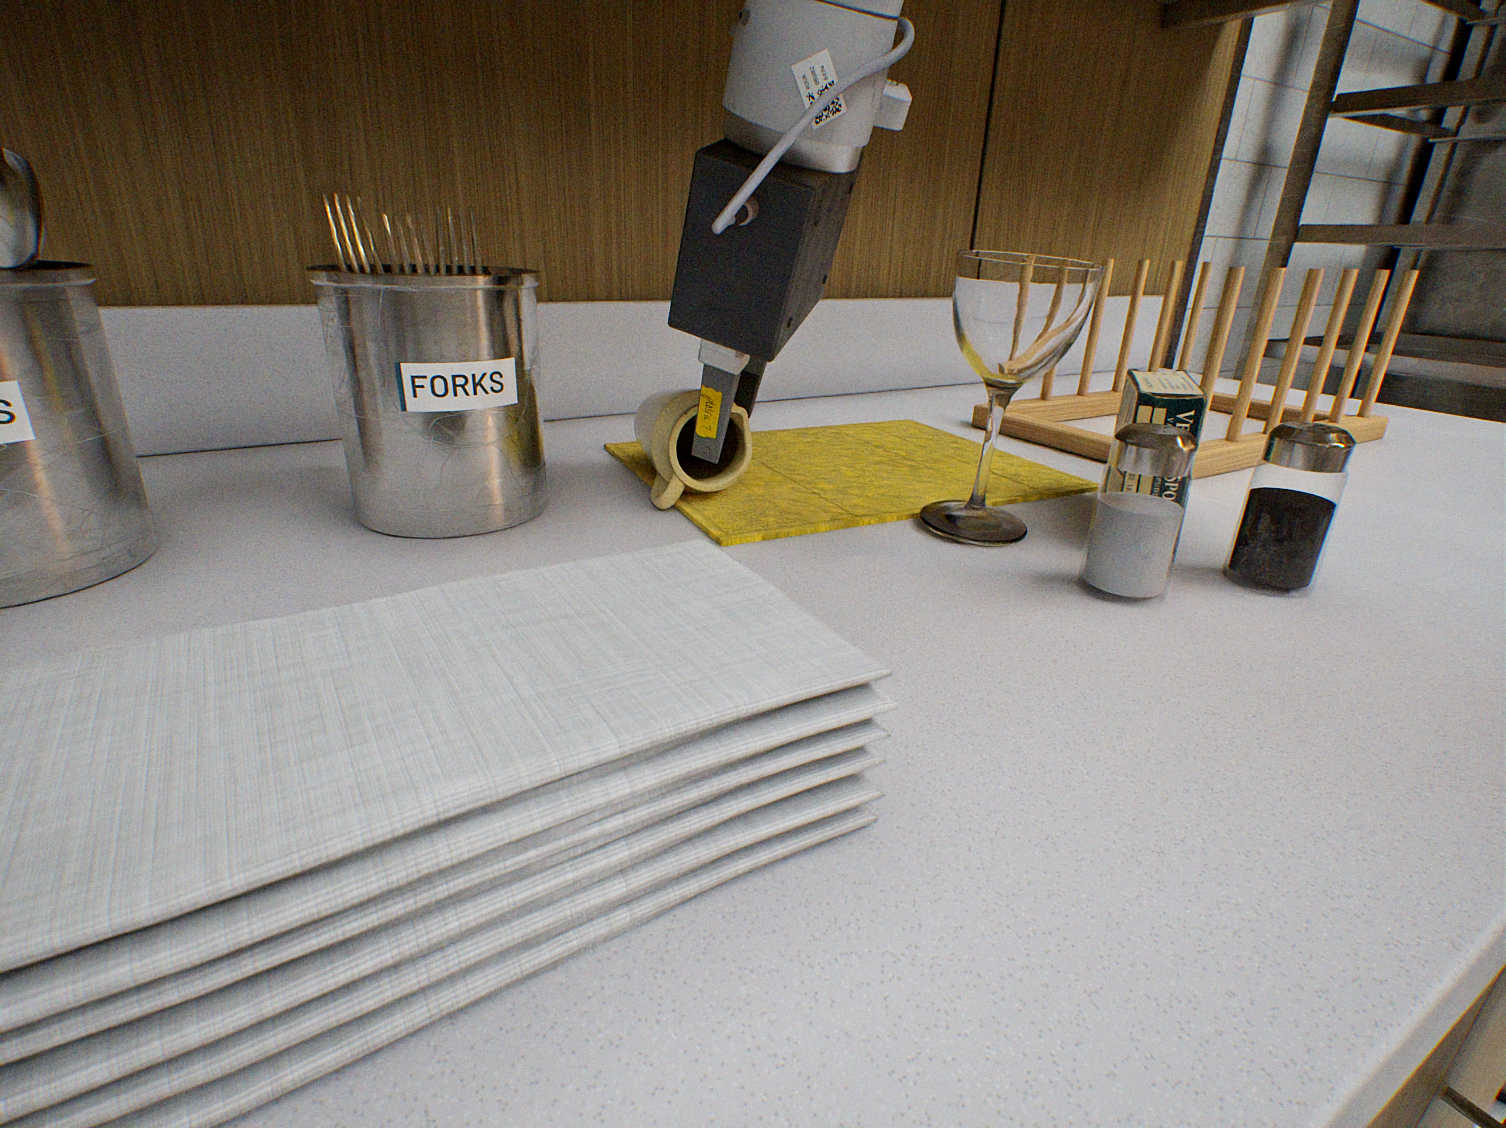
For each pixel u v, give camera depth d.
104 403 0.353
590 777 0.168
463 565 0.392
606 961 0.182
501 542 0.423
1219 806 0.241
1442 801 0.247
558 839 0.166
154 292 0.534
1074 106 0.913
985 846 0.221
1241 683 0.310
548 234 0.655
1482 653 0.341
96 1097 0.133
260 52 0.521
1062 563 0.422
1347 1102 0.160
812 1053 0.163
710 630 0.217
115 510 0.361
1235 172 1.114
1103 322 1.045
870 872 0.211
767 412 0.760
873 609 0.361
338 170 0.565
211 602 0.345
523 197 0.635
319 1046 0.152
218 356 0.550
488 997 0.172
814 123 0.355
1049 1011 0.174
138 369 0.529
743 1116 0.151
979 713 0.284
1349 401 0.931
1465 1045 0.484
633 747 0.170
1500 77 0.909
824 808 0.209
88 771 0.152
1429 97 0.965
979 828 0.228
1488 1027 0.530
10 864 0.130
